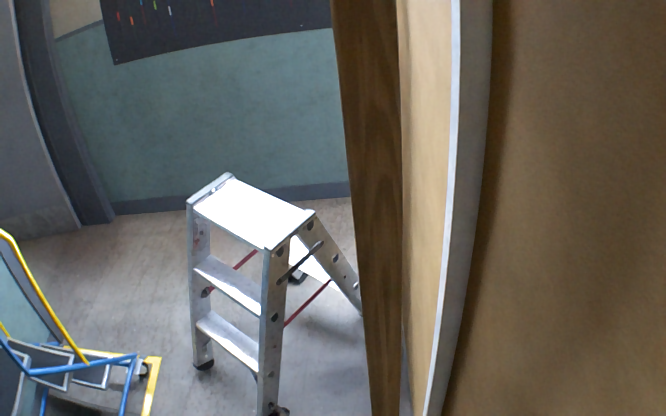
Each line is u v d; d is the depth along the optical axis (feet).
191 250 5.106
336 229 8.105
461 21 1.103
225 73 7.194
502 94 1.114
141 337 6.515
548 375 0.867
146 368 5.900
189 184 8.628
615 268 0.591
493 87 1.185
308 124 7.824
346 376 5.780
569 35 0.665
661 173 0.444
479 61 1.174
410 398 5.012
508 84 1.054
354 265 7.378
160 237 8.407
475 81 1.213
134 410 5.429
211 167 8.381
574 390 0.714
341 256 5.279
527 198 1.007
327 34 6.799
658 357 0.422
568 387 0.746
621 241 0.572
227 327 5.438
